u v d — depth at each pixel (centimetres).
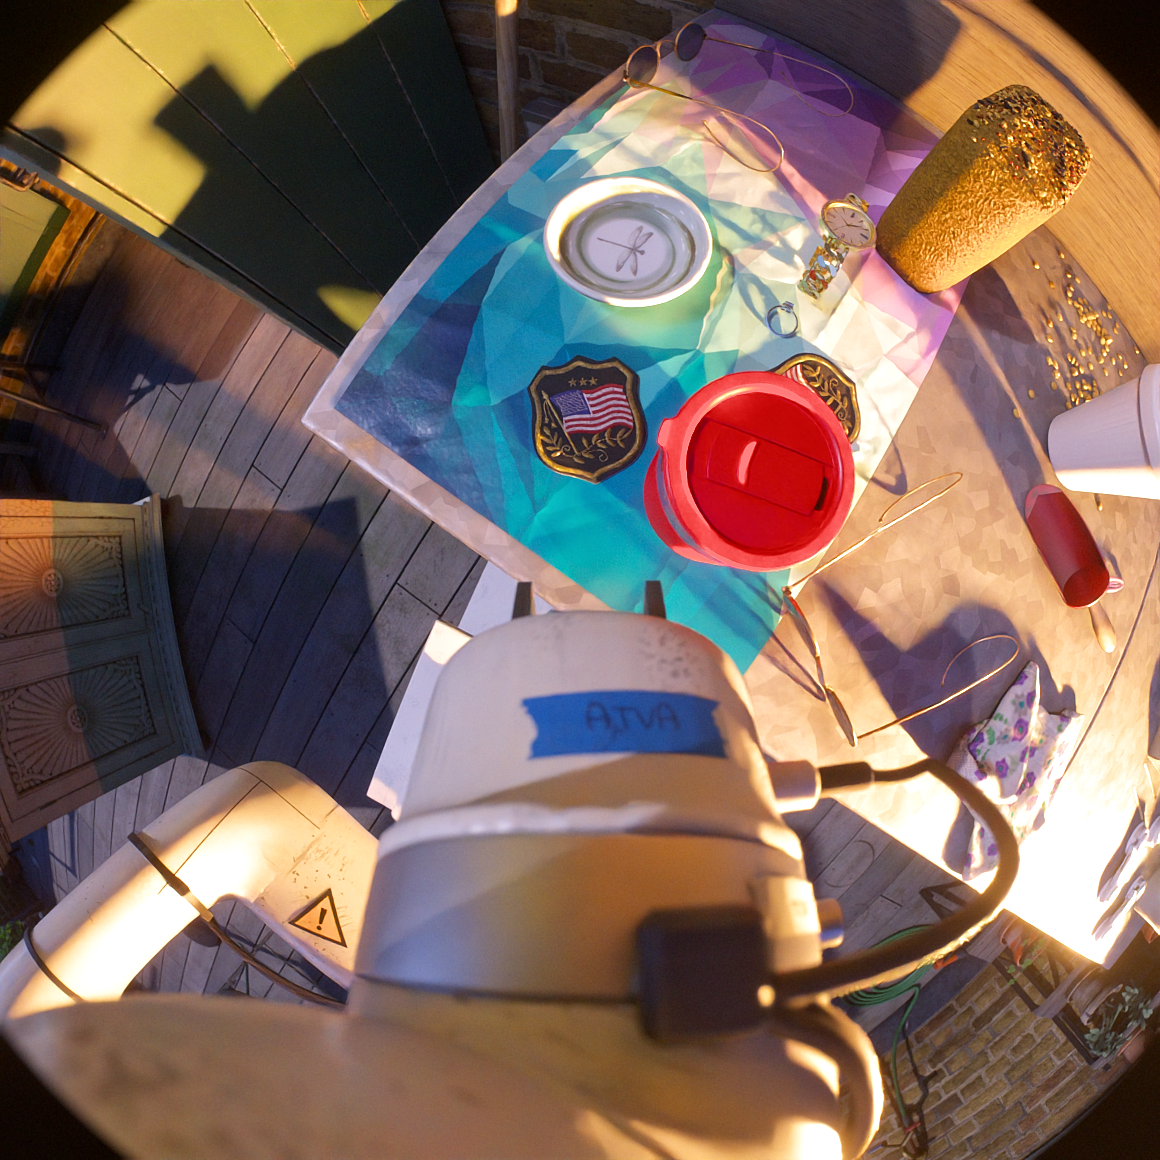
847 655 26.5
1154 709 24.8
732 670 10.1
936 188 15.6
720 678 9.4
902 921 116.3
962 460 25.0
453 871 5.1
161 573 113.1
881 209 23.7
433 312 26.1
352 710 119.3
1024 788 24.4
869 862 115.1
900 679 26.4
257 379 113.9
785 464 16.0
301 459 114.9
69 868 142.5
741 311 25.1
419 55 38.8
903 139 22.7
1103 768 25.7
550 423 26.1
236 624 119.7
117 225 105.4
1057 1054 45.8
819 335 25.0
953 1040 86.9
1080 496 24.4
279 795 19.1
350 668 118.4
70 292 104.6
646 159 24.4
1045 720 25.0
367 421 26.9
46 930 7.5
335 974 16.6
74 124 11.8
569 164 24.8
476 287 25.9
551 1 29.7
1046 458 24.4
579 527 26.7
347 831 20.6
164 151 23.9
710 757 7.7
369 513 114.9
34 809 54.7
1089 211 16.5
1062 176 10.4
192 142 26.0
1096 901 26.4
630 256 24.4
